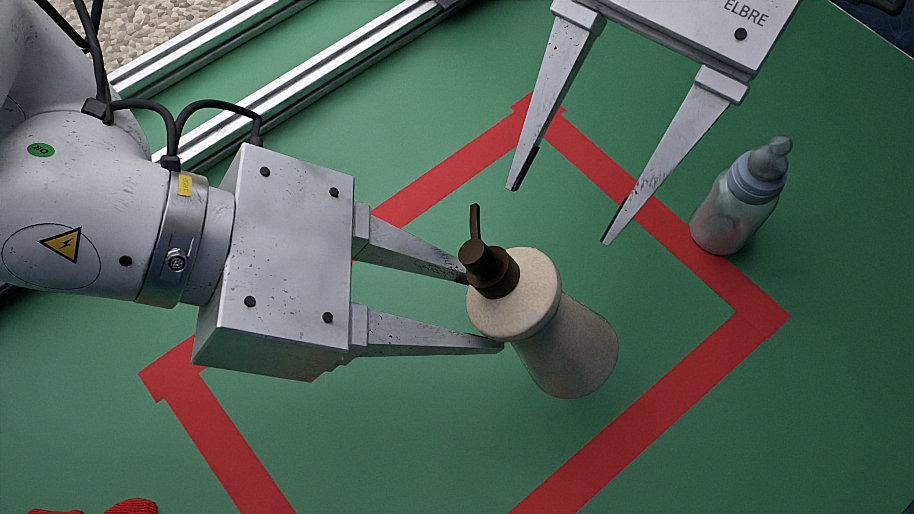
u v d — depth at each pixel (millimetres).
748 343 646
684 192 716
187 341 644
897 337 649
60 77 366
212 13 1945
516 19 816
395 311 658
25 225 325
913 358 641
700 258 683
